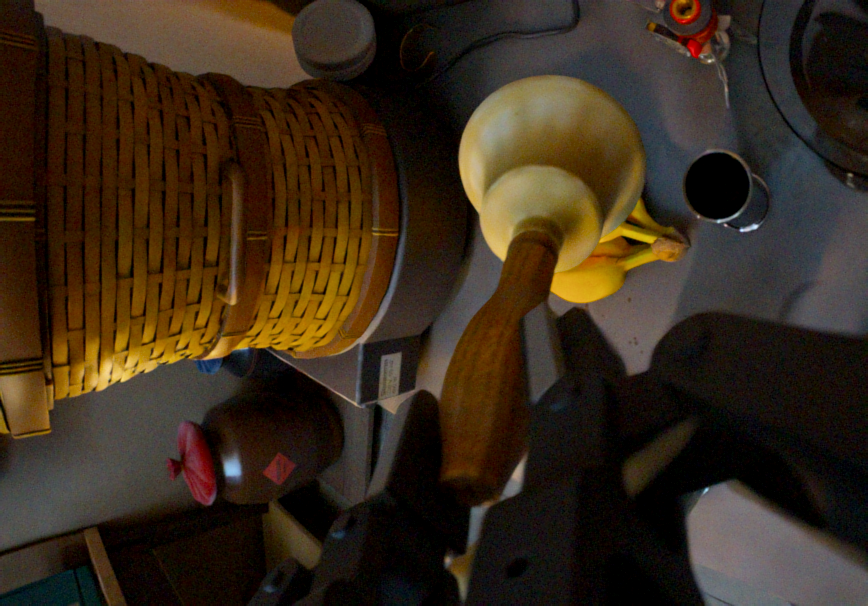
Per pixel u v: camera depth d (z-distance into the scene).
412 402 0.113
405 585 0.079
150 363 0.356
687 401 0.052
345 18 0.517
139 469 1.333
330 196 0.396
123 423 1.276
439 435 0.112
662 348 0.060
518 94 0.189
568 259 0.175
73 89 0.244
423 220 0.448
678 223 0.369
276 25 0.633
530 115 0.183
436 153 0.469
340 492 1.551
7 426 0.286
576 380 0.069
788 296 0.314
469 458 0.093
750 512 0.336
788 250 0.311
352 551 0.073
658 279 0.384
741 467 0.055
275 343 0.477
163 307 0.318
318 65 0.520
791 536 0.313
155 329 0.322
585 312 0.096
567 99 0.182
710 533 0.360
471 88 0.498
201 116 0.326
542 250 0.148
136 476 1.328
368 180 0.418
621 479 0.052
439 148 0.476
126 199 0.270
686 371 0.053
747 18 0.307
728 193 0.311
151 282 0.299
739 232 0.336
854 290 0.280
